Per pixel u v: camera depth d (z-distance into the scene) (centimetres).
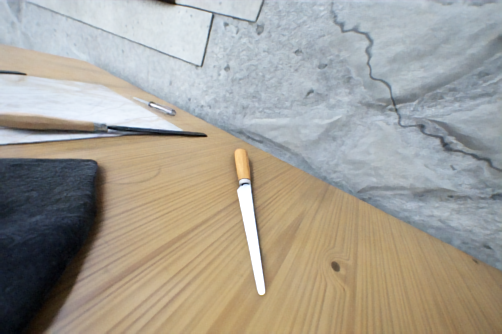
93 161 18.3
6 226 10.3
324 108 31.6
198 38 38.3
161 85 51.4
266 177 28.3
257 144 42.5
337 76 28.7
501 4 18.7
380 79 26.1
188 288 11.6
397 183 30.6
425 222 30.9
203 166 25.3
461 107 23.2
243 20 32.6
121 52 54.6
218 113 44.7
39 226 10.6
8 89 26.9
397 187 30.9
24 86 29.4
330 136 33.1
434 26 21.6
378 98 27.2
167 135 30.5
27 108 23.9
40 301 8.5
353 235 22.1
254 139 42.3
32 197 12.9
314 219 22.5
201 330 10.0
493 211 25.7
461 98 22.8
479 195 25.8
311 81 30.9
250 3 30.6
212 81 41.7
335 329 12.2
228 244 15.4
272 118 37.7
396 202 31.9
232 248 15.2
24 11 77.5
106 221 13.8
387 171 30.6
